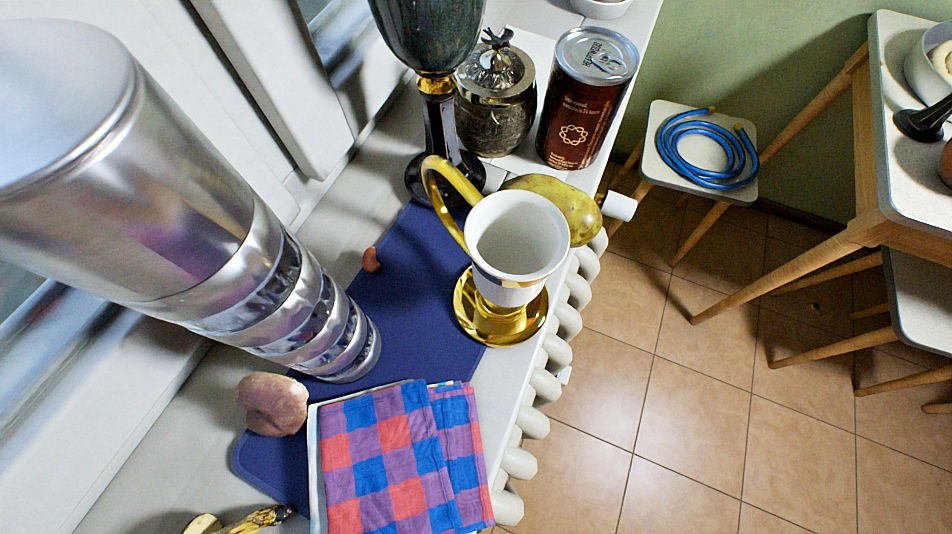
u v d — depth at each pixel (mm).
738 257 1443
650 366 1251
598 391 1210
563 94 330
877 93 770
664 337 1295
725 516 1074
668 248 1449
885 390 1140
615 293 1359
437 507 256
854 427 1192
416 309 332
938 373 997
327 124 314
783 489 1109
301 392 266
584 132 356
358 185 392
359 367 281
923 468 1148
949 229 620
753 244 1471
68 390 204
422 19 219
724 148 1080
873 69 810
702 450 1146
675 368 1251
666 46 1160
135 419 244
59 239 85
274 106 260
